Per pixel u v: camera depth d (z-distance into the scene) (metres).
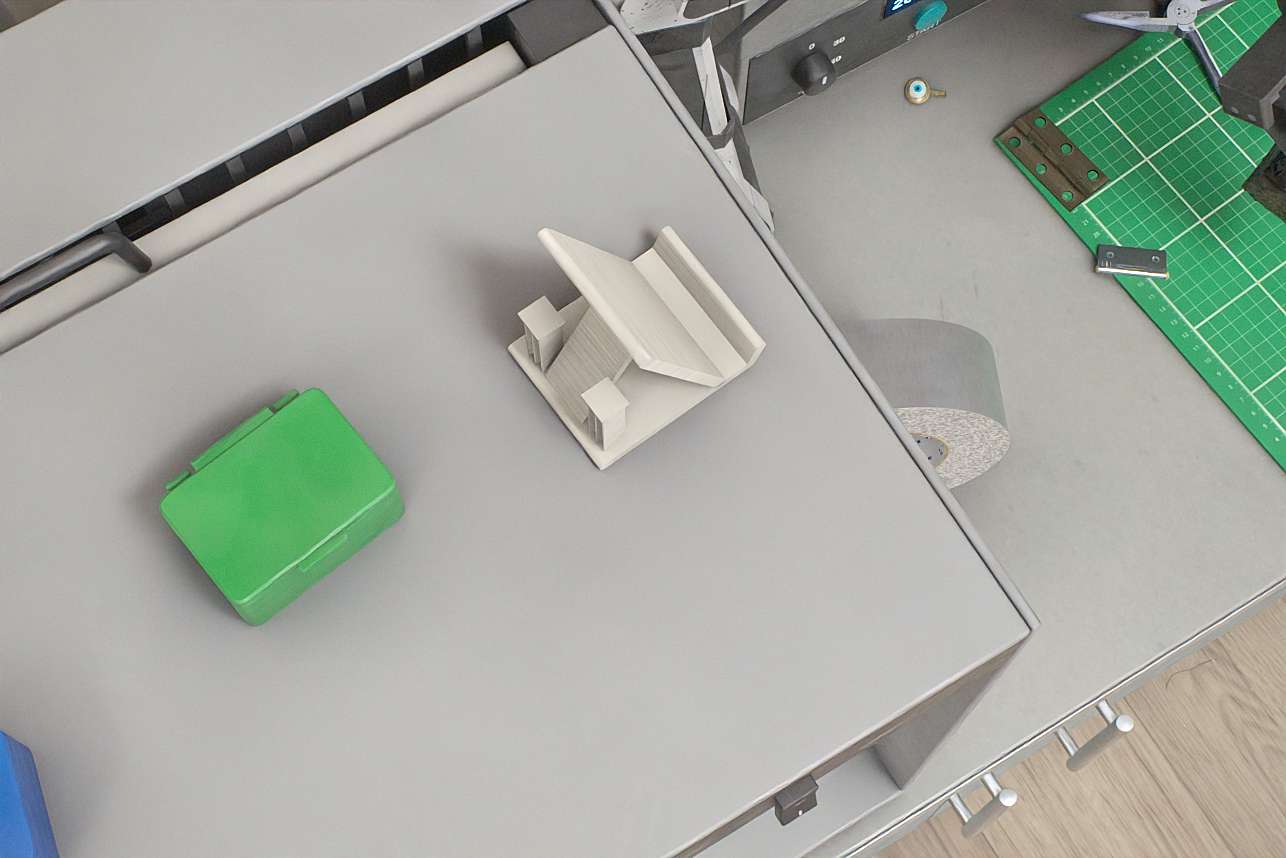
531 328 0.750
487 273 0.801
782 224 1.243
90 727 0.745
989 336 1.220
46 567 0.763
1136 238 1.236
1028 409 1.206
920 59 1.279
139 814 0.735
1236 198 1.245
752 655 0.753
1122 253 1.230
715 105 0.996
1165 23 1.271
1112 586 1.172
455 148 0.818
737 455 0.777
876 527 0.768
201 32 0.834
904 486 0.773
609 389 0.743
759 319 0.794
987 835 1.978
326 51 0.831
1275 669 2.029
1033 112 1.261
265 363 0.789
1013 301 1.227
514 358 0.789
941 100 1.270
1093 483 1.191
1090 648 1.160
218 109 0.823
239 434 0.744
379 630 0.756
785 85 1.225
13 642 0.754
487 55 0.853
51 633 0.756
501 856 0.730
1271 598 1.873
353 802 0.736
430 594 0.760
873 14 1.202
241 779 0.738
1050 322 1.223
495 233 0.806
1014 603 0.760
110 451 0.778
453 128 0.820
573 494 0.772
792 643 0.754
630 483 0.774
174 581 0.762
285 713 0.746
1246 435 1.200
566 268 0.708
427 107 0.846
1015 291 1.229
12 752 0.712
